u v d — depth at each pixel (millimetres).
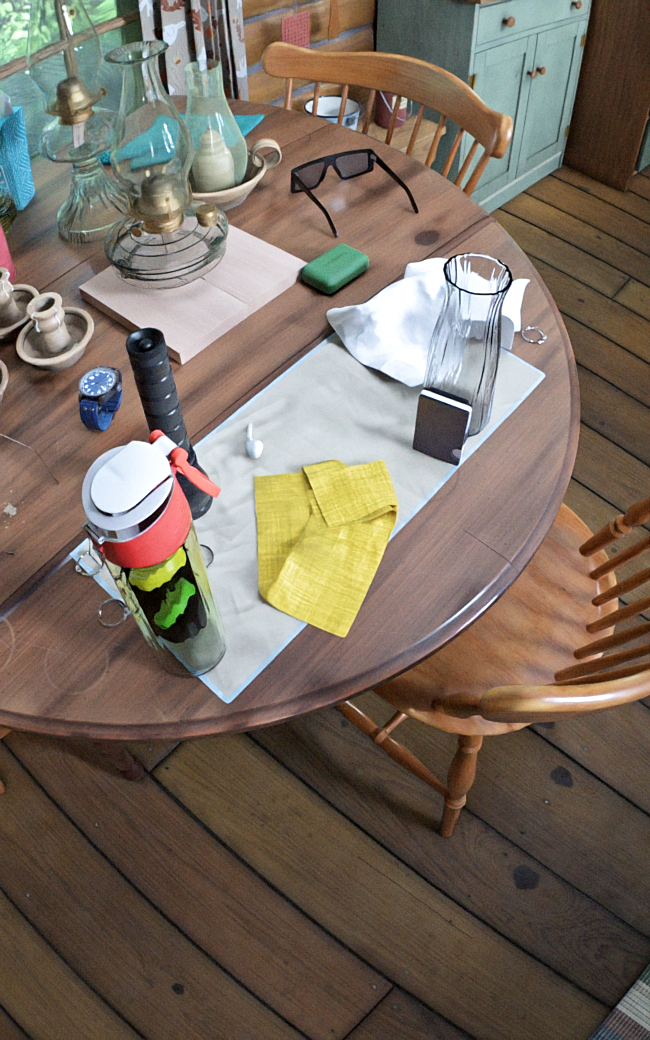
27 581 721
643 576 930
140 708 653
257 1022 1085
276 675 673
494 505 774
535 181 2430
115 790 1318
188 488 724
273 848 1269
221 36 1313
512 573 736
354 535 745
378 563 735
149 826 1283
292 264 956
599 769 1342
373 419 833
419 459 804
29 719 646
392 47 1771
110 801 1306
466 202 1083
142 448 481
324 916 1200
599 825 1281
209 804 1311
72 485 785
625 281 2134
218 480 788
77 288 970
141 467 472
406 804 1315
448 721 949
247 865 1253
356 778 1343
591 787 1322
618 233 2283
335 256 953
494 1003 1103
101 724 645
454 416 738
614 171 2400
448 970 1141
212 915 1196
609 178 2438
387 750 1223
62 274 990
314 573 722
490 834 1280
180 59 1287
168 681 668
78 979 1109
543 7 1722
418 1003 1108
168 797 1315
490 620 1041
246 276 943
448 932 1181
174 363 883
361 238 1022
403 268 983
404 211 1063
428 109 1868
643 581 935
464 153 1933
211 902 1209
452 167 1974
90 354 895
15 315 910
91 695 658
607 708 567
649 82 2022
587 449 1762
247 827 1289
